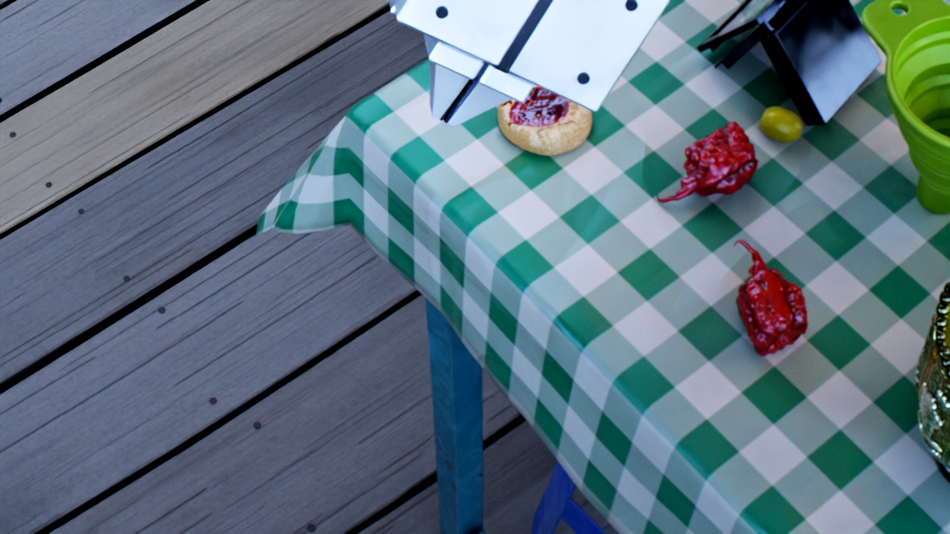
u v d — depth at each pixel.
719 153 0.823
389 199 0.941
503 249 0.851
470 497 1.296
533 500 1.507
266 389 1.669
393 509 1.554
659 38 0.925
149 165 1.913
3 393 1.740
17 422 1.709
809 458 0.723
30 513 1.629
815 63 0.841
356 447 1.594
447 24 0.679
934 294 0.763
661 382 0.773
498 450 1.553
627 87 0.906
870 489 0.703
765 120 0.847
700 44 0.900
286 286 1.750
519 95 0.708
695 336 0.785
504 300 0.856
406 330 1.674
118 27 2.085
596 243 0.839
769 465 0.726
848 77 0.849
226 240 1.812
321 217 1.009
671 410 0.761
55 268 1.840
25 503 1.638
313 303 1.726
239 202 1.844
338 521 1.542
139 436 1.663
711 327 0.786
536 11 0.670
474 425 1.205
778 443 0.733
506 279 0.845
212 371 1.697
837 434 0.727
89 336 1.778
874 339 0.756
